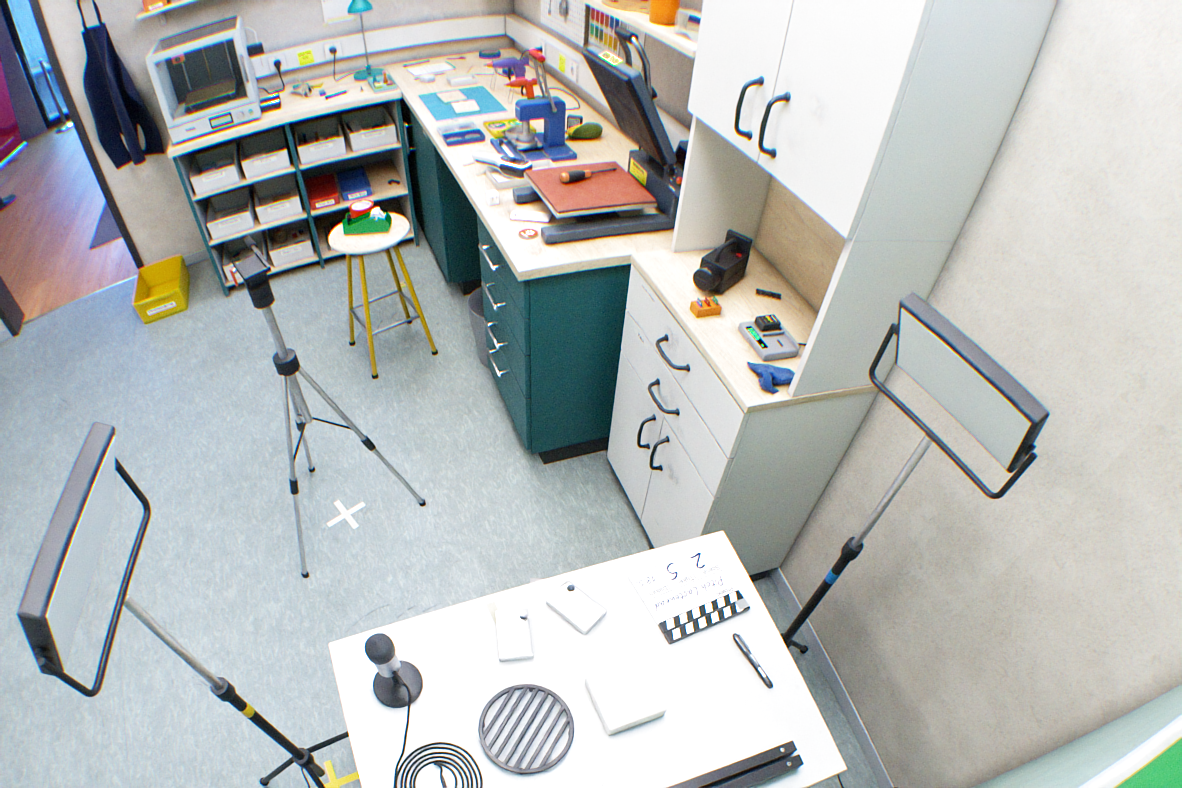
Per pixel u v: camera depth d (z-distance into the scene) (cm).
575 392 215.1
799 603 214.9
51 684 205.4
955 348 84.0
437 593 222.2
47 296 313.2
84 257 330.6
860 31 69.7
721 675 130.4
